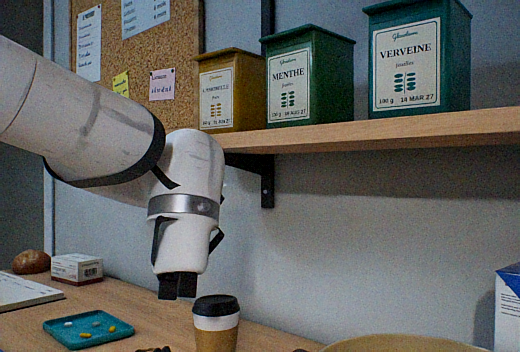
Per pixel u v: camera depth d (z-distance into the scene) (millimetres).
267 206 799
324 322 734
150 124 419
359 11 686
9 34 2509
